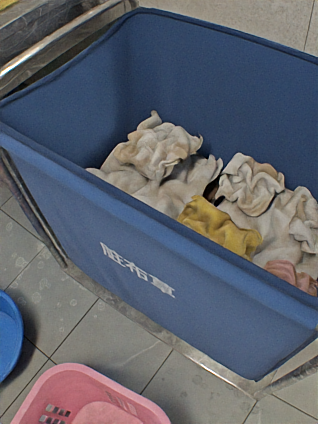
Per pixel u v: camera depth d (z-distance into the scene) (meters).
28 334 1.101
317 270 0.723
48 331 1.106
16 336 1.094
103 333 1.098
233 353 0.707
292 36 0.725
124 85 0.899
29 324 1.121
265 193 0.751
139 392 0.987
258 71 0.721
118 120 0.957
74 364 0.800
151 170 0.840
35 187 0.675
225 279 0.398
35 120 0.698
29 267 1.244
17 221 1.362
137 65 0.890
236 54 0.722
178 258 0.498
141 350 1.062
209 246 0.409
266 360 0.620
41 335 1.099
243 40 0.685
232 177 0.790
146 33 0.816
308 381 0.968
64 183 0.490
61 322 1.123
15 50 0.665
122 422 0.933
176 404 0.962
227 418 0.928
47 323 1.122
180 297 0.620
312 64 0.630
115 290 0.905
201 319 0.640
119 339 1.085
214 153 1.022
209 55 0.767
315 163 0.813
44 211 0.763
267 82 0.729
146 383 1.002
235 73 0.764
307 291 0.661
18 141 0.538
